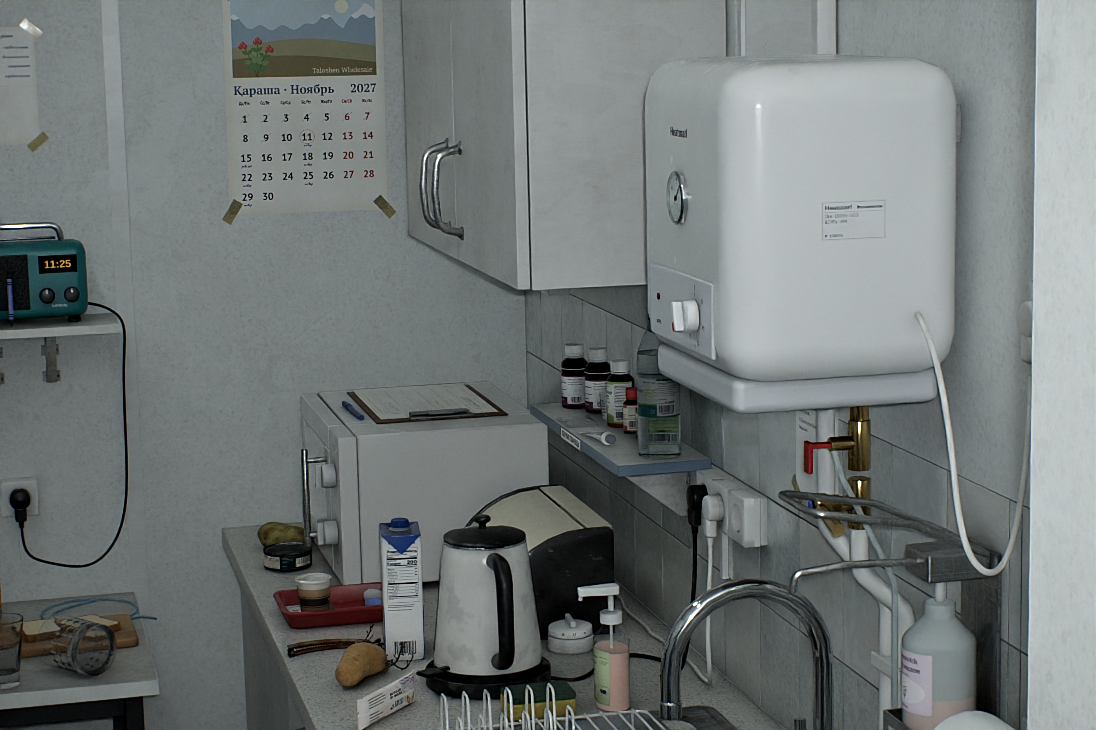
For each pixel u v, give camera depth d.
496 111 3.066
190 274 4.119
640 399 3.205
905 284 2.266
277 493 4.221
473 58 3.189
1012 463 2.246
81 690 3.587
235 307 4.148
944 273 2.281
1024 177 2.182
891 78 2.237
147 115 4.057
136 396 4.126
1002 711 2.298
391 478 3.672
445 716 2.802
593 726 2.960
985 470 2.309
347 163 4.159
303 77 4.115
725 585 2.439
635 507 3.609
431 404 3.900
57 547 4.133
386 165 4.179
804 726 2.568
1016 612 2.252
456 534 3.154
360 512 3.669
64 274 3.950
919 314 2.268
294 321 4.180
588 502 3.896
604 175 3.010
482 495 3.715
